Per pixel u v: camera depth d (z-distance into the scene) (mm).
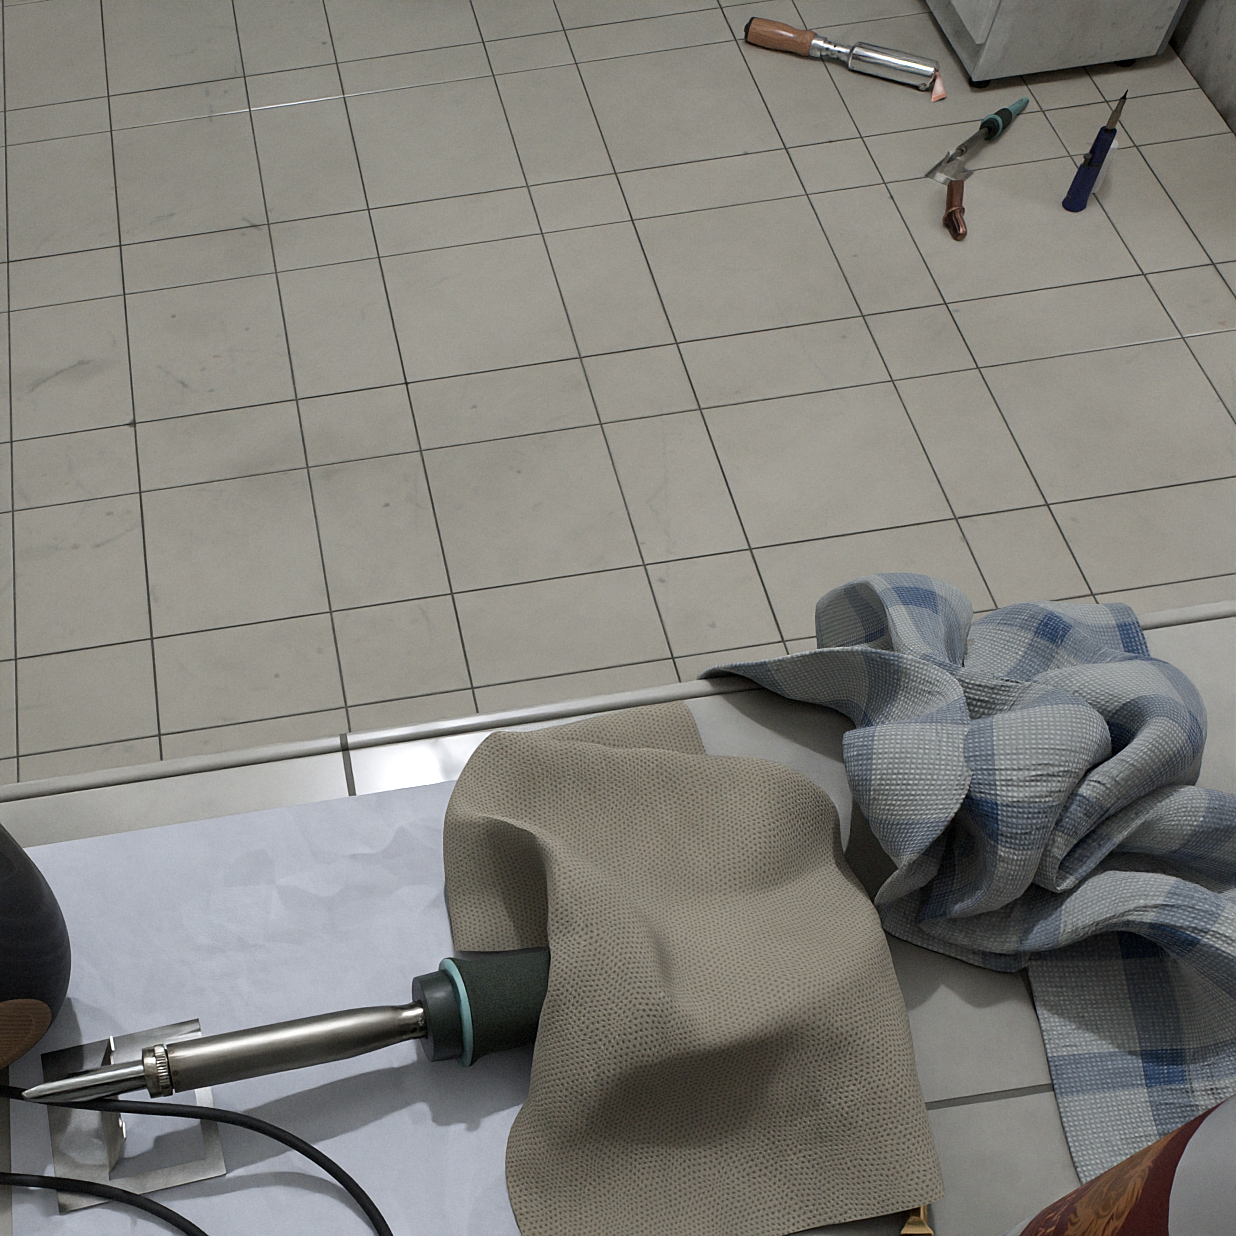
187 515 1709
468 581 1632
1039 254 1837
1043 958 406
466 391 1782
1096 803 376
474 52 2128
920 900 417
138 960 425
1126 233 1846
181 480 1738
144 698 1580
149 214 1990
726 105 2028
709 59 2083
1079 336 1761
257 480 1730
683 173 1961
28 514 1727
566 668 1564
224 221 1973
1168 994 392
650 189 1949
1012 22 1908
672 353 1791
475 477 1710
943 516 1635
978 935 402
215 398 1804
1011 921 401
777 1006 364
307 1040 376
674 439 1720
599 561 1634
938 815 373
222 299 1894
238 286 1905
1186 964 368
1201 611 464
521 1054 403
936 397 1726
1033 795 370
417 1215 383
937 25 2088
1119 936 404
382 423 1764
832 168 1946
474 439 1741
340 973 419
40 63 2184
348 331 1849
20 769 1544
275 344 1845
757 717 455
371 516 1690
